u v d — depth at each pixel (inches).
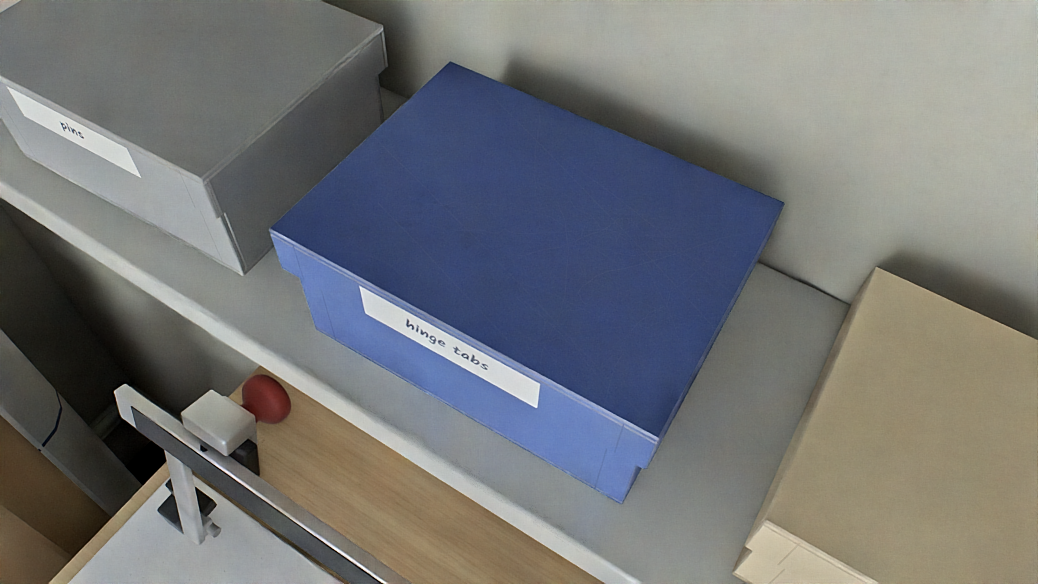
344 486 29.21
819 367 13.38
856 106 11.58
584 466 11.47
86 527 36.71
